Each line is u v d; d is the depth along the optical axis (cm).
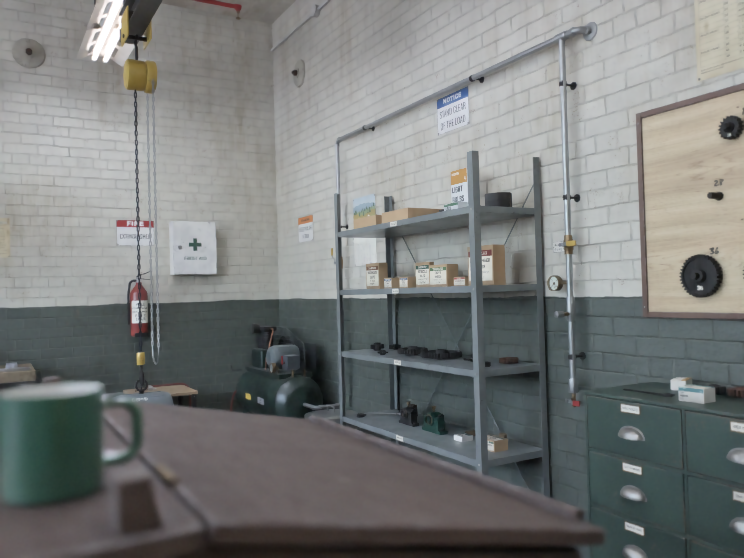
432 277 335.0
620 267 265.1
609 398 224.3
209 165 551.0
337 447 100.9
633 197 259.3
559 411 294.7
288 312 559.8
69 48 500.6
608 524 224.6
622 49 262.8
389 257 411.9
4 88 478.3
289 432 109.8
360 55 446.3
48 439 55.1
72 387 63.1
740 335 223.2
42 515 52.8
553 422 297.9
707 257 229.0
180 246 521.3
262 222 572.5
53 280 490.3
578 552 69.8
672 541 203.5
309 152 518.9
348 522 55.9
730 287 224.9
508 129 320.9
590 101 277.1
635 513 215.1
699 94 234.7
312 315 518.4
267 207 575.2
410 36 393.6
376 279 384.4
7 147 478.1
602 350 273.5
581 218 282.2
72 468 56.1
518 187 315.4
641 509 213.1
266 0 535.3
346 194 466.5
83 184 502.5
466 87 347.9
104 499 56.5
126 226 516.7
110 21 388.8
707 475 194.1
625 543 218.7
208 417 112.8
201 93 549.6
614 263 267.6
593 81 275.6
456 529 60.8
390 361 342.7
